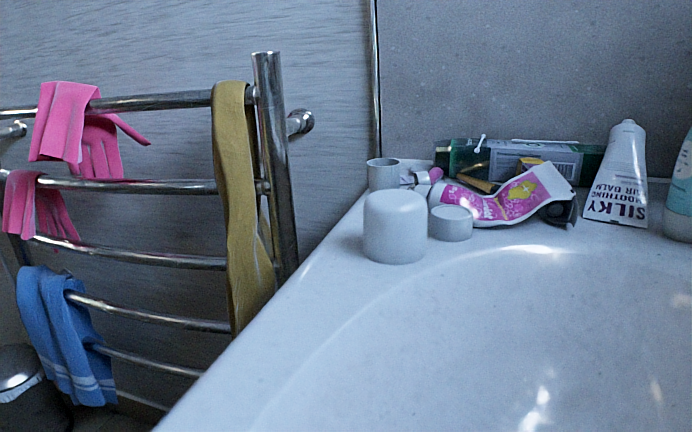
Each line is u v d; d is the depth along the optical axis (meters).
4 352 1.036
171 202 0.770
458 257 0.334
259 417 0.205
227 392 0.222
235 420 0.204
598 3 0.404
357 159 0.607
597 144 0.468
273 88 0.504
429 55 0.500
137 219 0.821
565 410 0.305
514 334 0.332
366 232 0.335
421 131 0.546
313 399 0.235
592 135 0.466
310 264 0.341
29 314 0.826
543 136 0.490
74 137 0.564
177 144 0.710
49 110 0.592
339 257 0.348
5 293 1.147
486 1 0.448
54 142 0.569
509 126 0.501
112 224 0.855
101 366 0.911
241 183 0.537
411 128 0.549
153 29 0.632
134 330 0.987
